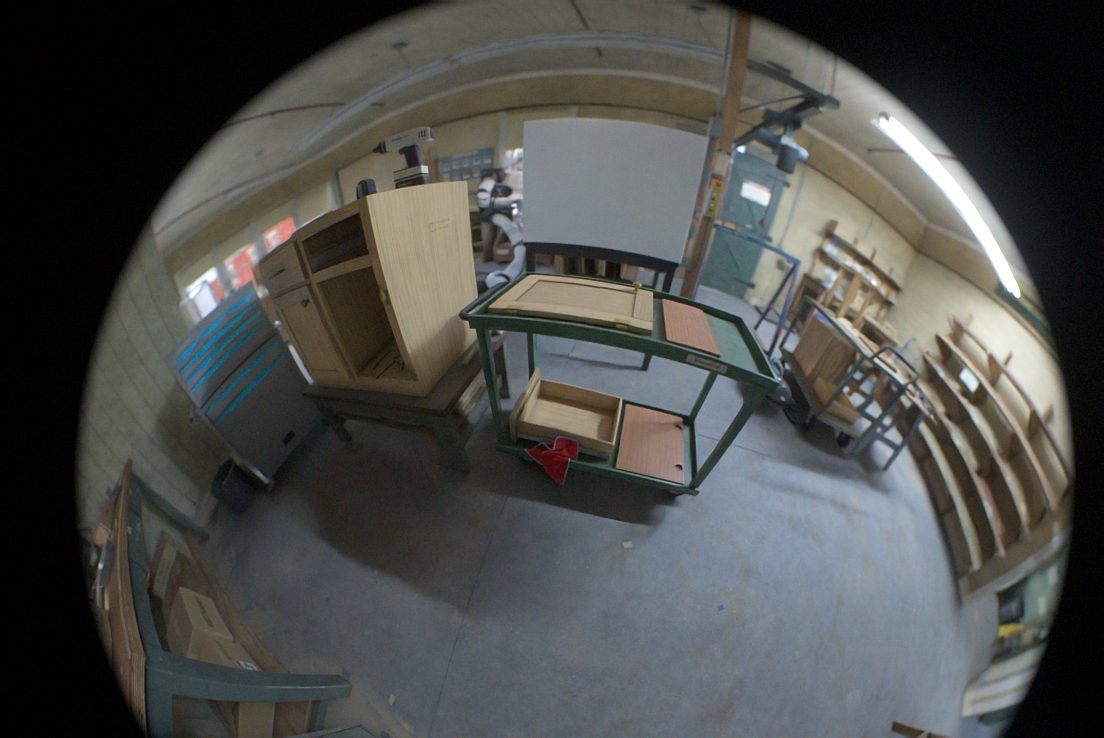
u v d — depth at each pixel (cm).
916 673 57.1
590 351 184.8
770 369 61.3
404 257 54.3
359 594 88.0
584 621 92.9
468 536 107.4
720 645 88.0
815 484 135.2
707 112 102.1
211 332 39.7
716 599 98.4
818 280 227.1
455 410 115.5
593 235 108.6
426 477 120.9
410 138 31.0
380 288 53.1
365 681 69.3
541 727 70.5
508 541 107.8
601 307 70.3
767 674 79.5
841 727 56.6
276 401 93.1
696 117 114.2
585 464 108.6
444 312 84.3
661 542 111.4
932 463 153.6
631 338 61.3
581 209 97.1
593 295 75.7
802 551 110.6
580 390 123.3
